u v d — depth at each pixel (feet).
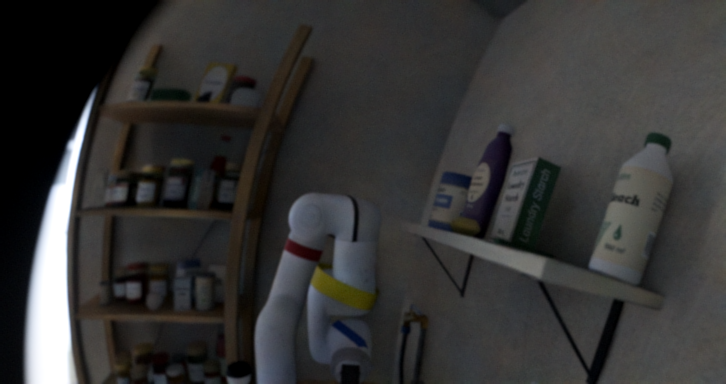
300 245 1.448
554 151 1.941
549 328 1.908
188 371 2.142
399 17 2.197
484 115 2.825
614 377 1.570
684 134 1.284
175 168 1.129
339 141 2.676
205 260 2.017
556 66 1.997
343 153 2.788
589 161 1.711
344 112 2.523
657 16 1.321
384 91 2.705
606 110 1.622
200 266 1.809
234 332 2.033
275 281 1.443
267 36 1.243
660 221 1.255
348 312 1.545
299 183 2.575
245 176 1.582
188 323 2.048
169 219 1.432
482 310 2.483
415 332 3.723
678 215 1.330
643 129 1.444
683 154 1.296
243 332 2.605
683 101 1.271
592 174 1.693
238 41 0.998
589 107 1.722
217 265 2.003
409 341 3.905
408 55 2.609
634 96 1.477
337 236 1.369
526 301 2.074
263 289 2.747
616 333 1.566
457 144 3.275
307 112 2.203
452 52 2.932
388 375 4.491
